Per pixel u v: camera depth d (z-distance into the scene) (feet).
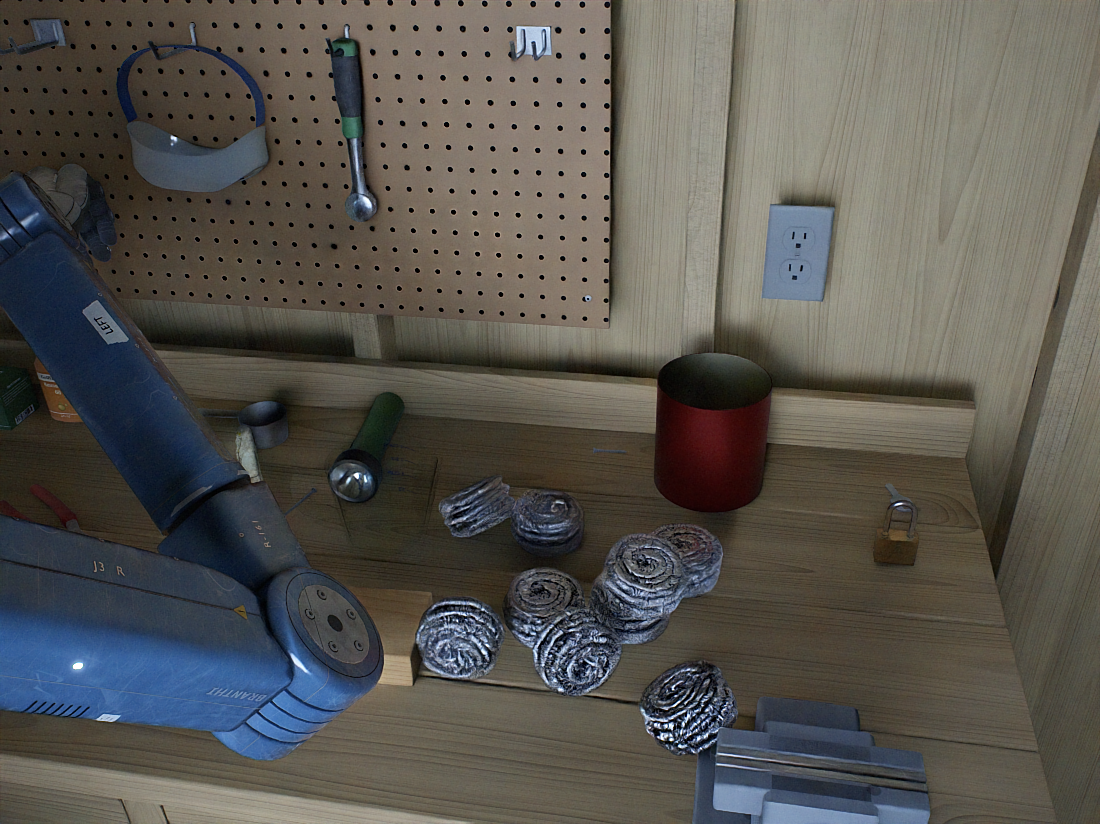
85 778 2.988
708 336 4.142
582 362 4.541
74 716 2.163
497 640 3.143
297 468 4.179
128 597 2.135
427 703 3.129
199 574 2.354
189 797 2.943
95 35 3.864
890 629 3.338
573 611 3.095
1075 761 5.247
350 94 3.700
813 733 2.482
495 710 3.099
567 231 3.933
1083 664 4.913
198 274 4.340
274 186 4.059
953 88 3.671
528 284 4.082
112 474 4.178
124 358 2.737
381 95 3.784
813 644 3.291
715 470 3.756
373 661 2.609
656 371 4.497
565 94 3.659
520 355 4.580
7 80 4.028
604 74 3.598
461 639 3.079
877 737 2.978
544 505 3.721
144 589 2.186
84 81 3.971
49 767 2.992
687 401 4.065
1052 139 3.700
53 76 3.983
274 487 4.075
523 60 3.623
